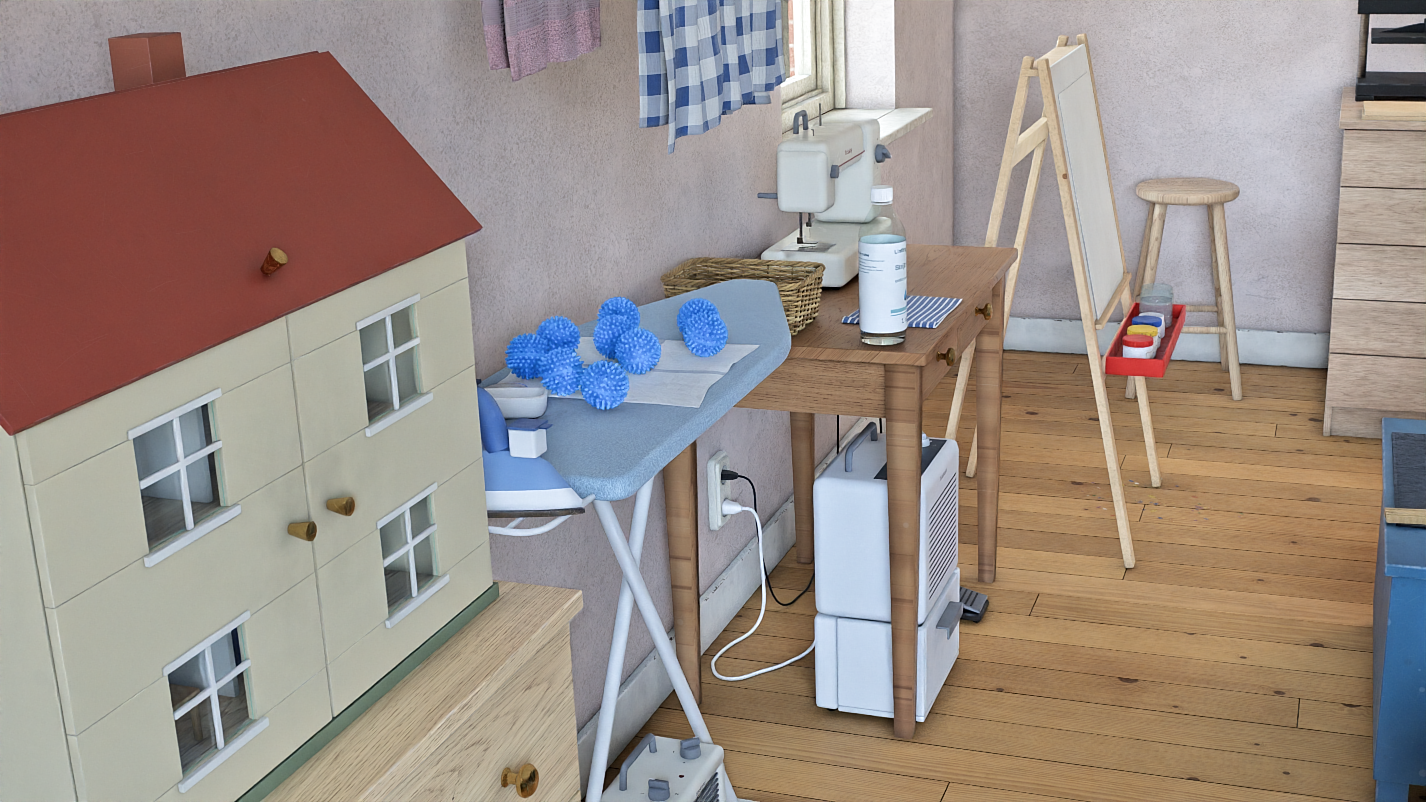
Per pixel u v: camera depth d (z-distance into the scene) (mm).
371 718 1550
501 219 2558
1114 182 5294
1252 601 3622
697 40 2082
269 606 1410
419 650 1651
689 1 2057
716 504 3502
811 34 4622
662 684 3275
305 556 1456
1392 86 4615
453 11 2378
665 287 3020
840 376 2958
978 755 3046
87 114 1364
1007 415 4902
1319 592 3652
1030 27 5245
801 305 2979
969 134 5408
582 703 2966
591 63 2820
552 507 1906
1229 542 3937
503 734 1686
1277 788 2893
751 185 3617
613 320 2416
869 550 3080
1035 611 3620
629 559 2359
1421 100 4640
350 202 1554
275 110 1561
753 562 3747
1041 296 5480
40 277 1211
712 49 2130
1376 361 4499
